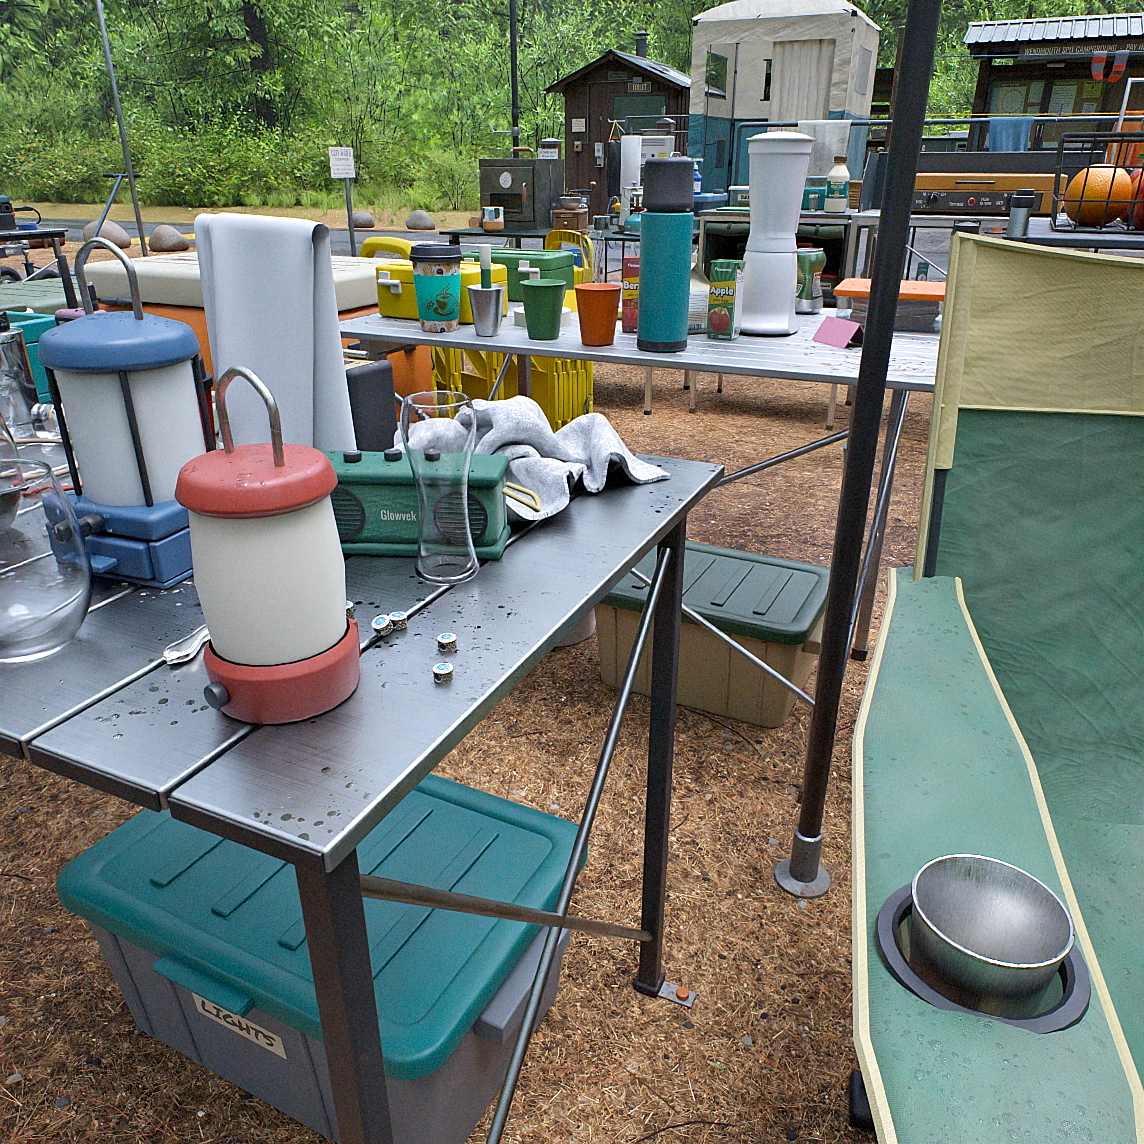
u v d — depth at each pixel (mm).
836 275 3546
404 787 444
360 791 431
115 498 627
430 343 1454
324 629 478
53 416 961
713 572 1840
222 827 416
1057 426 823
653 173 1245
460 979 887
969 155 3500
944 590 836
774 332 1453
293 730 478
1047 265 772
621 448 885
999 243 765
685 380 4297
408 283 1592
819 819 1294
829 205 3406
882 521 1823
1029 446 829
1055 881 528
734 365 1257
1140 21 10814
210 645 507
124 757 456
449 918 968
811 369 1230
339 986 481
